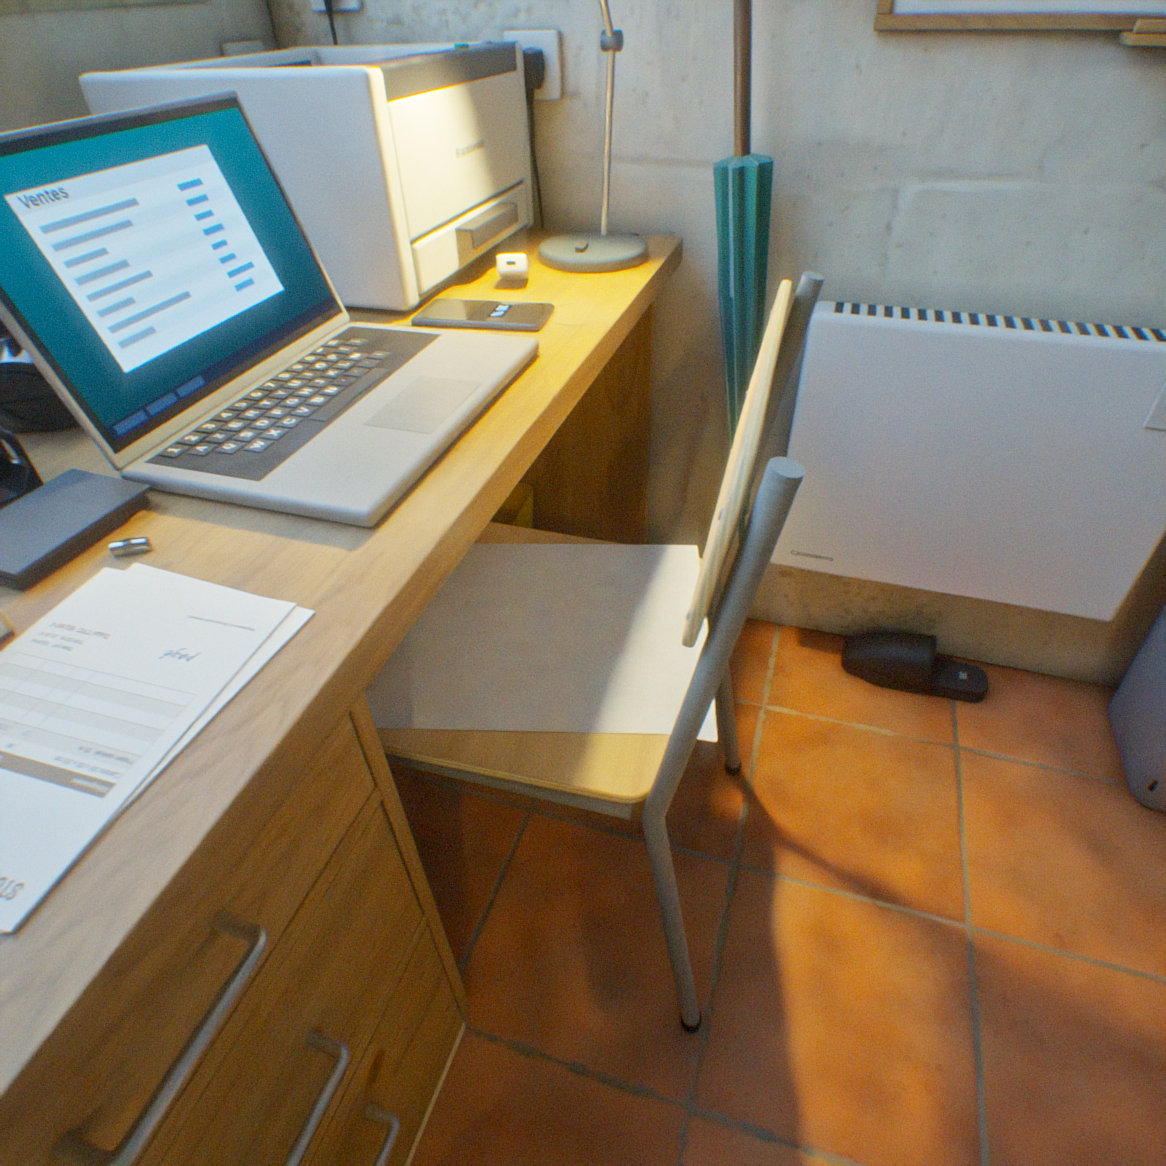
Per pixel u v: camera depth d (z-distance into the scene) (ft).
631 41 3.120
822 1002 3.088
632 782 2.237
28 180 1.641
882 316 3.233
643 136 3.339
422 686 2.563
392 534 1.641
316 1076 1.785
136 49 2.899
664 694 2.504
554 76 3.259
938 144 3.009
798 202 3.306
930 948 3.245
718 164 3.115
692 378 4.011
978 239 3.172
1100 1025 2.981
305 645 1.371
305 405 2.048
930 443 3.478
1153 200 2.899
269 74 2.310
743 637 4.820
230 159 2.145
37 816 1.083
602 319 2.646
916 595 4.438
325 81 2.268
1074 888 3.435
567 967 3.232
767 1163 2.667
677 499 4.545
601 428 4.225
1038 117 2.854
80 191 1.745
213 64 2.830
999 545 3.693
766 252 3.256
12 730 1.214
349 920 1.806
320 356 2.312
